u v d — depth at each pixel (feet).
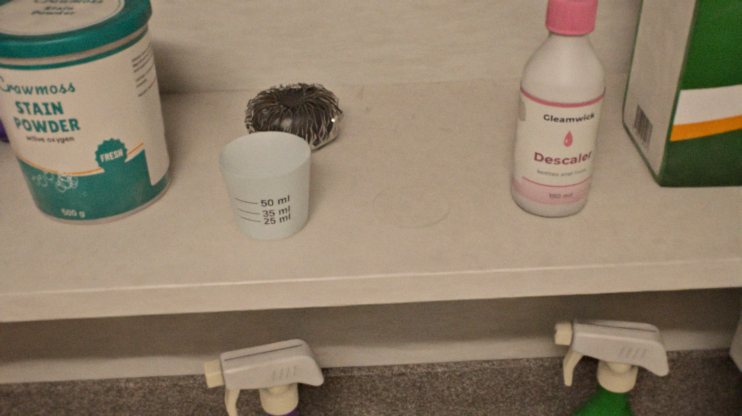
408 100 2.045
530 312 2.653
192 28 2.034
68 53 1.369
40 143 1.485
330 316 2.631
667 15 1.566
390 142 1.859
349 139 1.878
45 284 1.448
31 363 2.708
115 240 1.559
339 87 2.127
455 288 1.460
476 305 2.626
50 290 1.434
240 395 2.771
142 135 1.567
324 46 2.075
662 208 1.589
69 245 1.550
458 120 1.942
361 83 2.141
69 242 1.558
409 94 2.075
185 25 2.028
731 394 2.847
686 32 1.477
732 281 1.474
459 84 2.117
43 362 2.707
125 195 1.593
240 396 2.774
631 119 1.811
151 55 1.563
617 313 2.669
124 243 1.549
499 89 2.083
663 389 2.831
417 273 1.440
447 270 1.443
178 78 2.113
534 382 2.786
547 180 1.512
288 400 2.139
